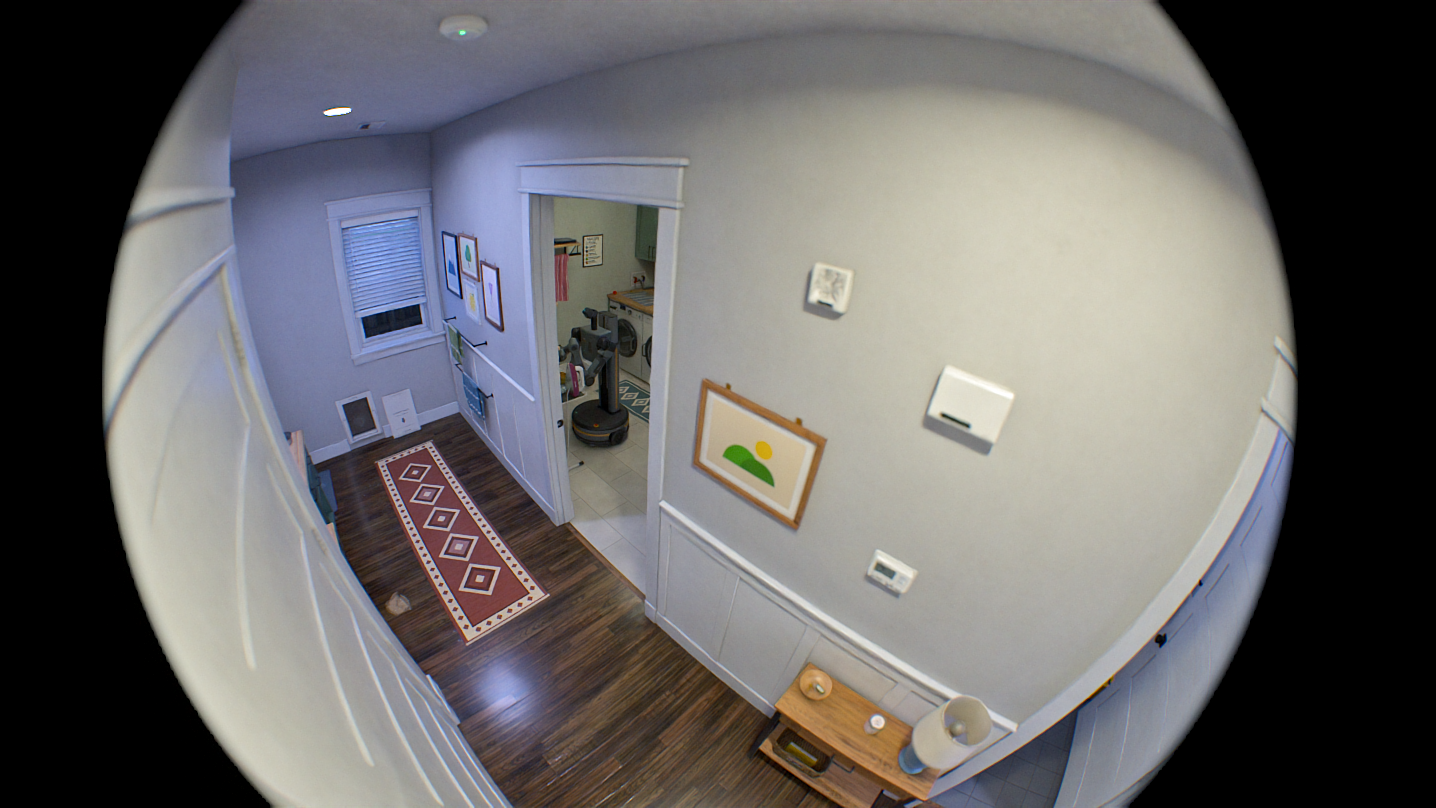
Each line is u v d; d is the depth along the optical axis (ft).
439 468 11.777
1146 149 1.599
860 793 4.705
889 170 3.031
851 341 3.756
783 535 5.069
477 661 6.848
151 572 0.405
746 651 6.417
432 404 13.784
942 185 2.789
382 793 1.223
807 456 4.435
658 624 8.268
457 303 11.492
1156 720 2.672
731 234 4.307
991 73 2.201
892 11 2.180
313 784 0.634
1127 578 2.330
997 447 3.057
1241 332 1.346
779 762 5.299
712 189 4.286
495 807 3.445
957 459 3.335
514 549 9.598
